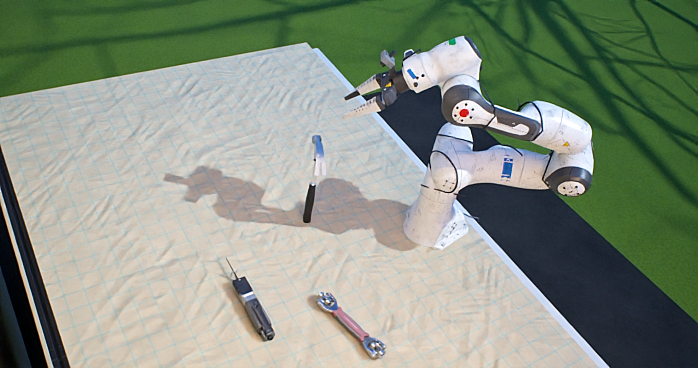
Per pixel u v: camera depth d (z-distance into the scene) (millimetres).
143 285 1712
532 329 1800
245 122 2275
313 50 2694
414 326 1747
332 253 1893
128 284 1708
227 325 1662
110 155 2052
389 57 1514
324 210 2017
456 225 1988
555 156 1659
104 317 1625
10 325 1843
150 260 1775
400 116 3928
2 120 2095
